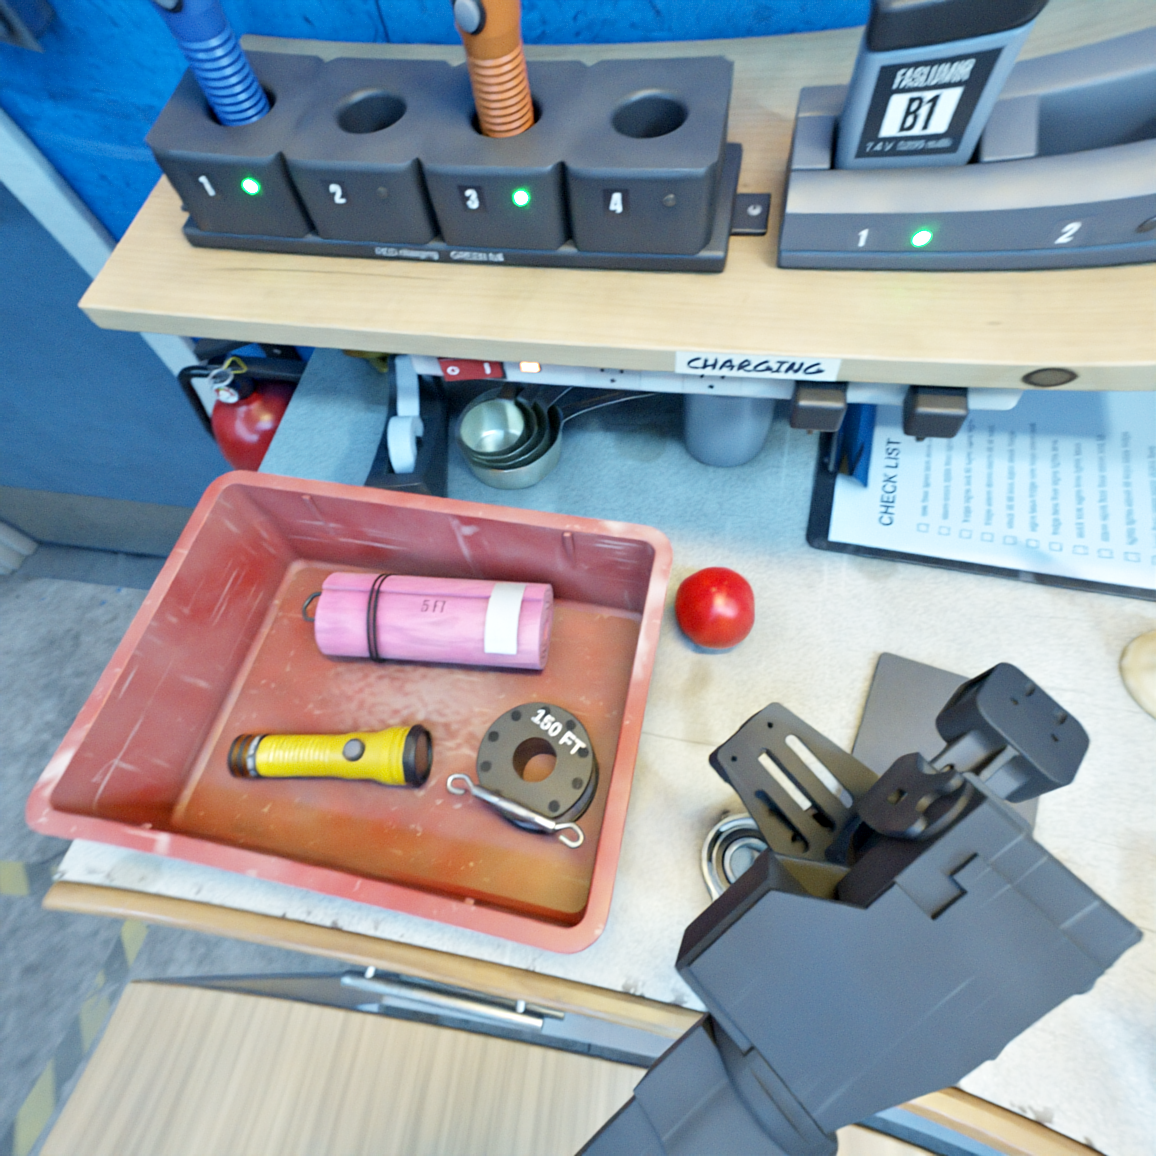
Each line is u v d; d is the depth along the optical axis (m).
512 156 0.397
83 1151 0.646
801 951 0.234
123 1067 0.665
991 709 0.323
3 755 1.625
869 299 0.401
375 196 0.421
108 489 1.538
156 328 0.473
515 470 0.641
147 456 1.382
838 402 0.403
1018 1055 0.448
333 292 0.452
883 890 0.230
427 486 0.621
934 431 0.405
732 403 0.580
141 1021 0.678
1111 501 0.598
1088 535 0.587
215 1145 0.632
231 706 0.599
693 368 0.410
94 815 0.488
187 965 1.384
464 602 0.560
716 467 0.662
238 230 0.463
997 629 0.563
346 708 0.587
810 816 0.339
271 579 0.634
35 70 0.678
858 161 0.386
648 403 0.706
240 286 0.464
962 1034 0.222
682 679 0.571
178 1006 0.679
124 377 1.171
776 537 0.621
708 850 0.501
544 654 0.573
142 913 0.537
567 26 0.542
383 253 0.455
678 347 0.401
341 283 0.455
